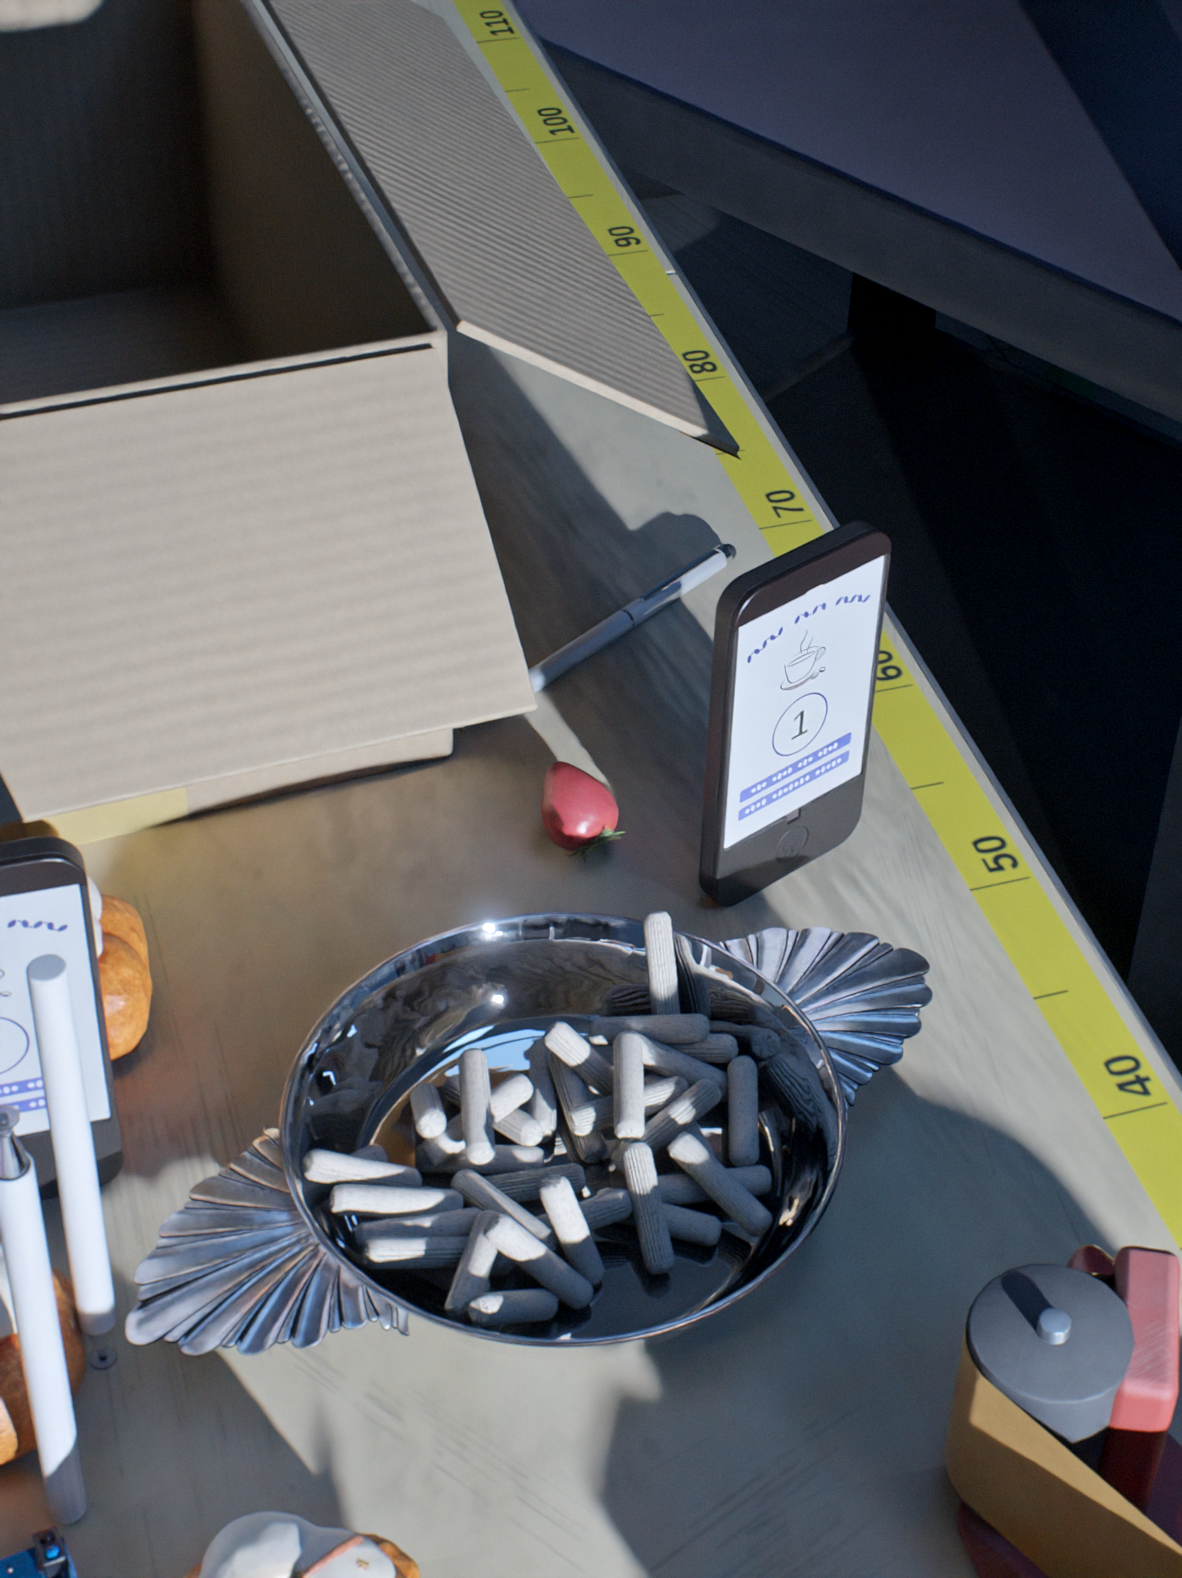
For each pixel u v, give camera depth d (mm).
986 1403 640
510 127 983
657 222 2866
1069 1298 652
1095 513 2177
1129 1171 762
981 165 1630
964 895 843
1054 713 1982
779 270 2808
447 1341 702
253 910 817
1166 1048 1756
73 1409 679
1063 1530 638
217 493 741
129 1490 663
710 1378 699
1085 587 2101
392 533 751
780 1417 691
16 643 713
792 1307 718
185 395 746
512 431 1019
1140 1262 662
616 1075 744
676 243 2835
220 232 1044
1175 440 2252
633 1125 731
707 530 980
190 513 737
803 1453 684
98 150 1025
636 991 786
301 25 918
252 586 736
